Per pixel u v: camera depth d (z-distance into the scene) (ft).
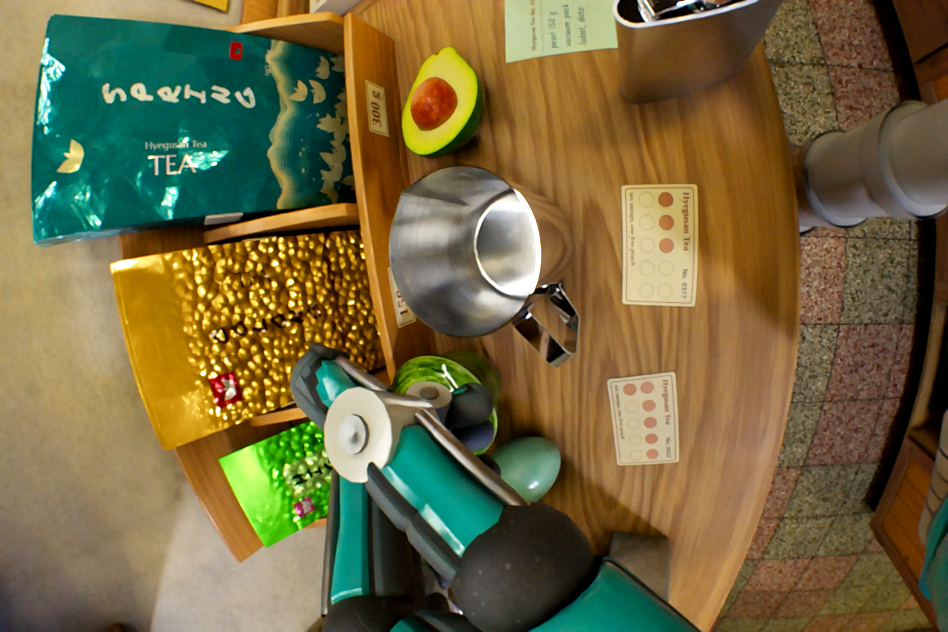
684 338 0.674
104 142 0.344
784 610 2.856
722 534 0.692
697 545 0.732
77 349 0.399
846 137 0.665
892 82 1.450
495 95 0.746
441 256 0.729
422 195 0.586
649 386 0.729
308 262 0.760
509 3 0.662
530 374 0.869
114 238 0.492
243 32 0.555
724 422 0.658
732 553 0.681
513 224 0.800
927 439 1.467
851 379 2.325
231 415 0.584
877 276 2.036
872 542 2.129
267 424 0.757
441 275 0.714
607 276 0.729
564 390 0.834
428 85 0.640
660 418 0.729
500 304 0.763
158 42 0.383
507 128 0.754
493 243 0.834
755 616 3.121
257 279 0.653
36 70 0.231
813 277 2.437
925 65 0.990
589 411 0.815
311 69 0.718
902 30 1.080
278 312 0.694
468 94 0.654
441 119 0.669
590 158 0.687
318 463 0.756
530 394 0.881
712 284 0.624
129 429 0.491
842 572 2.361
